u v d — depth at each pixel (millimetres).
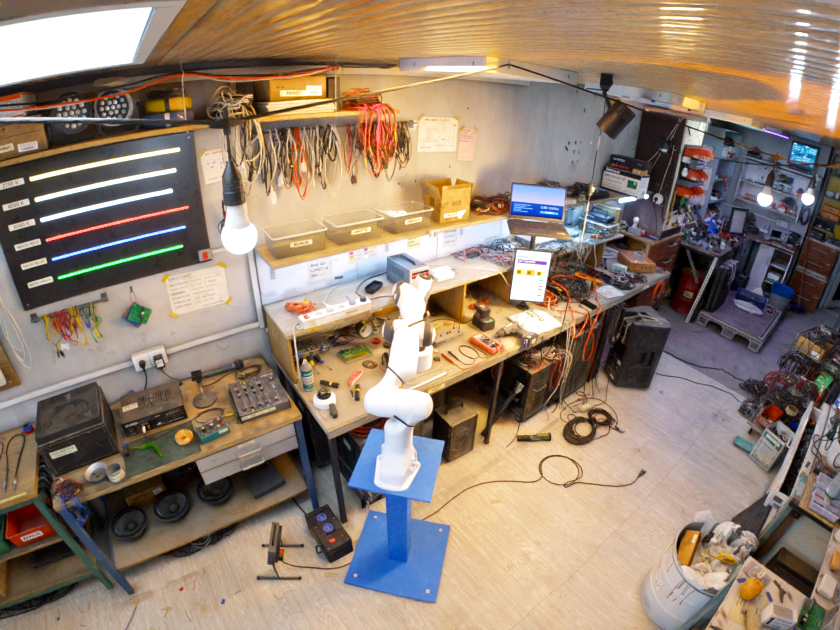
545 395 3041
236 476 2289
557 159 3213
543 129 2972
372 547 2168
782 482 1669
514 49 1132
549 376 2951
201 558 1994
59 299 1533
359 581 1985
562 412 3216
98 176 1455
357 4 564
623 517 2370
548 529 2314
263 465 2383
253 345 2301
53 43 291
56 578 1531
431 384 2203
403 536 1965
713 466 2698
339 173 2182
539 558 2148
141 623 1612
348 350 2391
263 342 2334
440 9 604
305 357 2314
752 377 3652
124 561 1710
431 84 2263
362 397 2086
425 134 2392
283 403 1948
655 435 2993
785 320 4761
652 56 841
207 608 1757
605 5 451
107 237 1580
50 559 1586
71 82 1238
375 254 2551
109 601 1665
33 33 231
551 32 742
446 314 2837
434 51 1387
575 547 2203
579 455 2828
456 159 2616
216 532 2074
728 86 1082
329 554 2024
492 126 2671
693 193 3760
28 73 444
